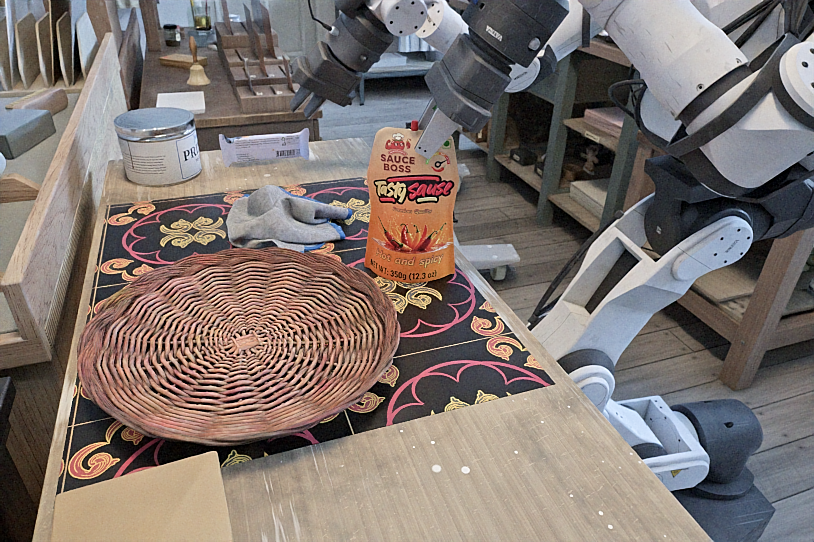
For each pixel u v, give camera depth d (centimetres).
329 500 46.7
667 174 95.2
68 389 56.6
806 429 176.3
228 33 225.4
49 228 73.8
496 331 66.2
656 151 206.6
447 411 55.5
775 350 208.6
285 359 59.5
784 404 185.2
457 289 73.4
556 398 57.3
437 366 60.8
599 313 101.4
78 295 85.0
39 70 156.2
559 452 51.6
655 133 92.5
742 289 195.0
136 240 82.0
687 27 48.9
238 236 79.5
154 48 254.0
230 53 215.5
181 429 49.8
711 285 196.6
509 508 46.5
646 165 100.6
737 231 93.1
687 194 91.2
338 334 64.0
